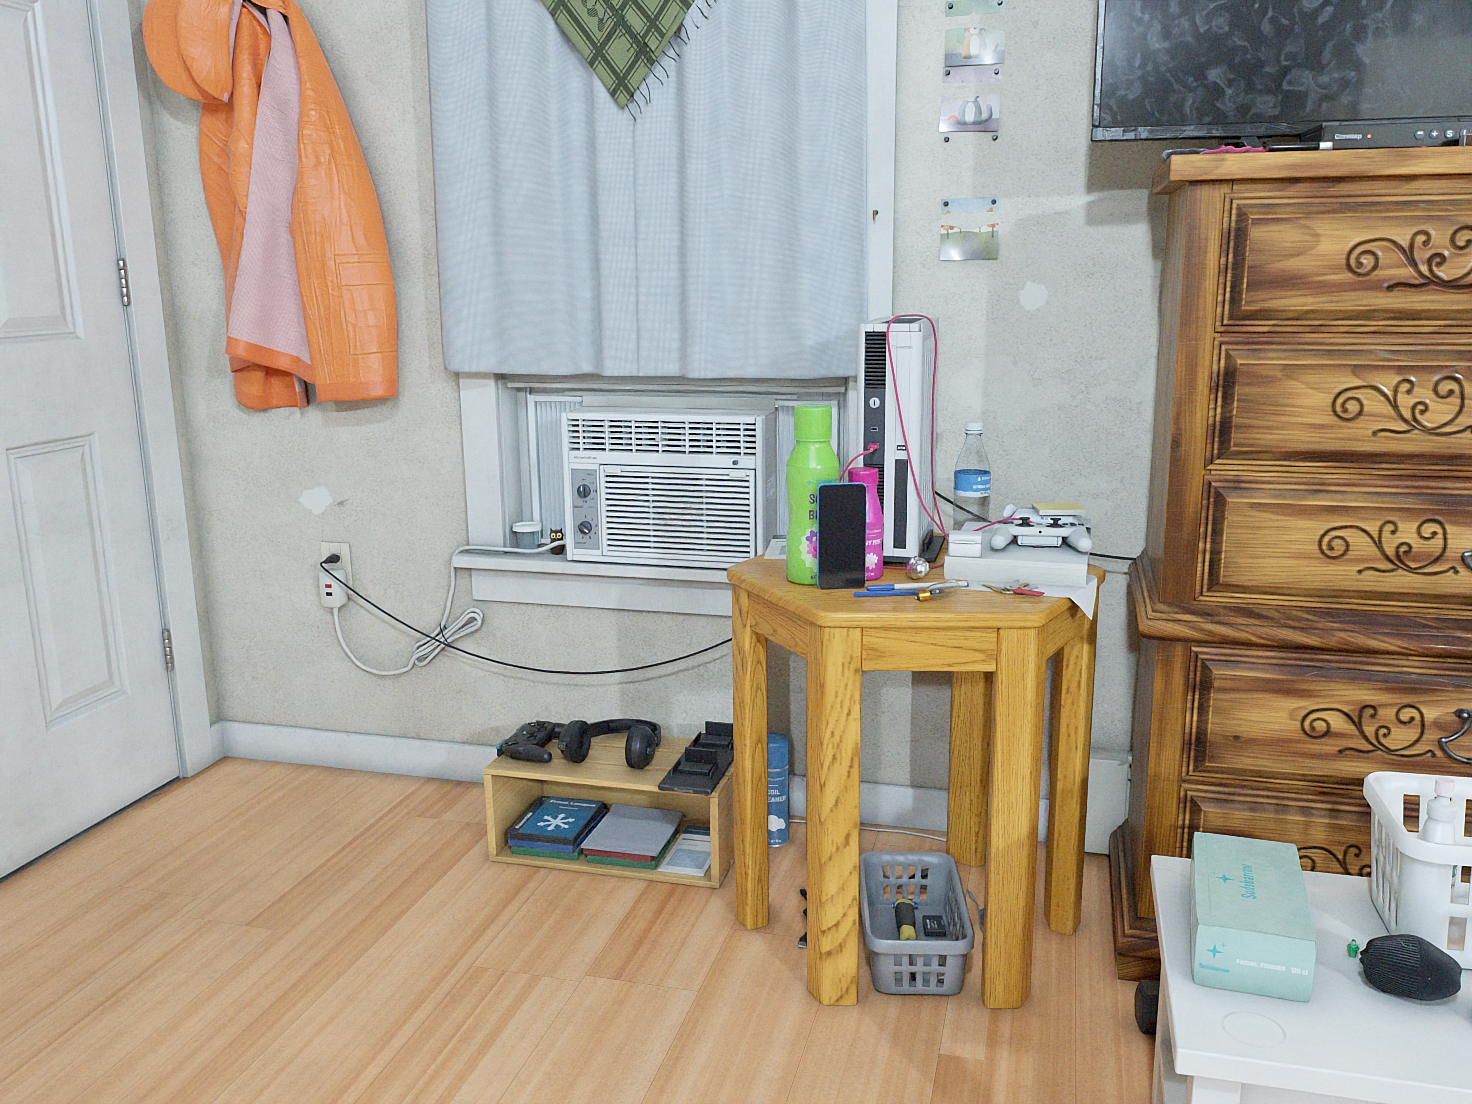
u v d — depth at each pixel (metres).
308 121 2.369
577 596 2.556
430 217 2.471
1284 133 1.800
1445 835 1.370
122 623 2.565
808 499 1.855
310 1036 1.829
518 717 2.674
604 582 2.533
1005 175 2.176
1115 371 2.201
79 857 2.395
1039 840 2.420
